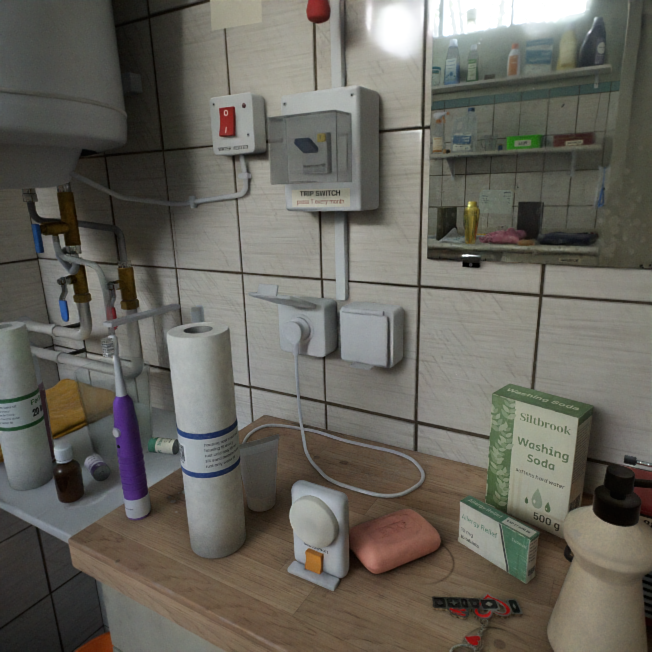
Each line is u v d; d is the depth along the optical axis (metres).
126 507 0.612
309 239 0.769
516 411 0.573
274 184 0.777
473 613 0.466
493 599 0.480
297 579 0.516
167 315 0.972
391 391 0.761
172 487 0.683
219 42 0.765
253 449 0.614
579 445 0.542
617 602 0.378
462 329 0.682
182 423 0.510
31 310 1.142
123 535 0.590
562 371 0.630
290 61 0.713
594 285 0.588
